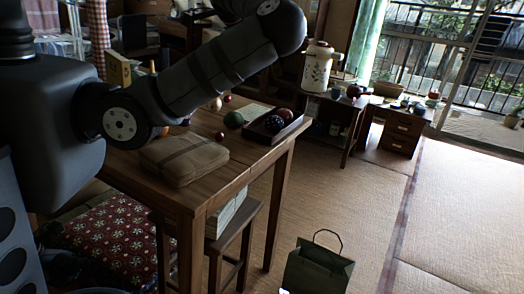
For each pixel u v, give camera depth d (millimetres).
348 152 2129
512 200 2075
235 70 447
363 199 1888
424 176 2225
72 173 485
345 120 2385
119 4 4138
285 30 425
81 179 523
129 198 1392
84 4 2734
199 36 3471
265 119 917
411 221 1751
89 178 563
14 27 442
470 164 2483
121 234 1195
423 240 1622
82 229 1199
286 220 1641
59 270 839
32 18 2212
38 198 474
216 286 942
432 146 2712
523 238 1737
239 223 952
